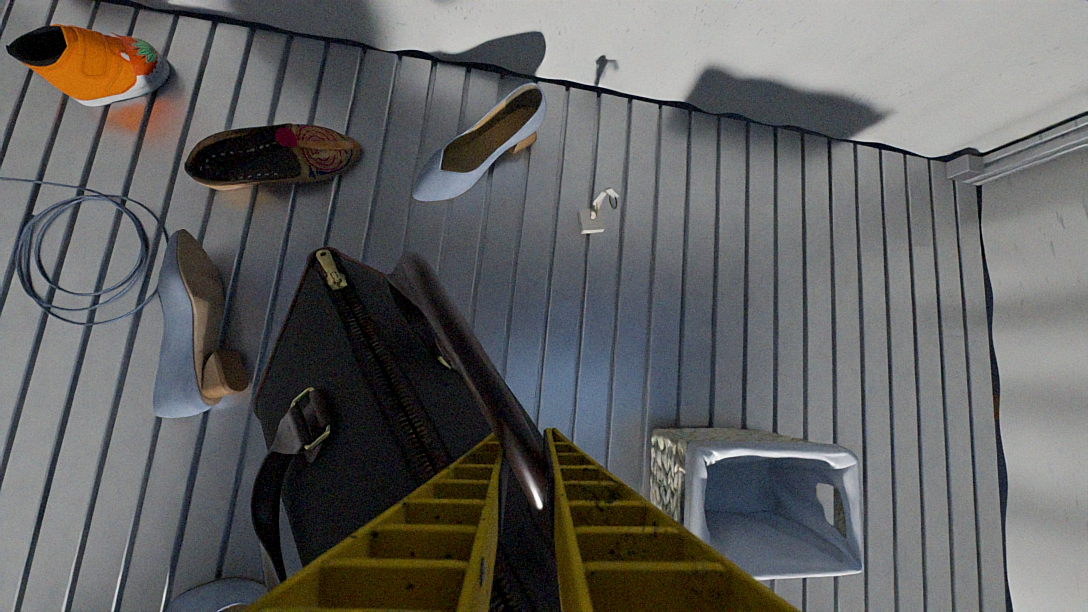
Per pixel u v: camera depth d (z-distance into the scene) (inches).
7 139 20.50
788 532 20.17
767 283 25.44
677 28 20.61
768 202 26.30
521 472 4.40
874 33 19.41
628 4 19.66
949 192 28.65
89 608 18.05
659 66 23.33
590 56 23.26
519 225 24.12
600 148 25.11
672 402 23.42
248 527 19.46
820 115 26.08
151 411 19.56
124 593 18.33
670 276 24.54
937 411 25.91
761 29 20.14
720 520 20.52
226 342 20.49
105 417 19.24
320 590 2.27
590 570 2.27
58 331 19.46
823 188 27.10
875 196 27.63
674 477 19.67
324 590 2.27
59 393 19.10
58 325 19.50
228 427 19.95
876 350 25.89
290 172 20.92
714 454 17.62
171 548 18.87
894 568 24.19
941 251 27.79
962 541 24.85
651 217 24.93
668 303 24.27
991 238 27.99
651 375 23.48
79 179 20.57
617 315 23.93
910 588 23.90
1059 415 23.71
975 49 19.59
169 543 18.88
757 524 20.17
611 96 25.75
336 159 21.79
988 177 28.08
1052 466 23.87
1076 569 22.09
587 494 3.57
